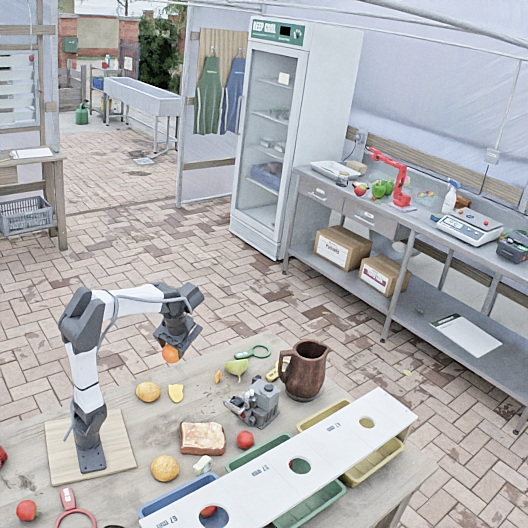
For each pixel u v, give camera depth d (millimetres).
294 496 1026
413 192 3411
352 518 1150
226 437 1343
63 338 1066
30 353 2686
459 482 2264
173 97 6582
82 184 5180
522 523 2054
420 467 1321
